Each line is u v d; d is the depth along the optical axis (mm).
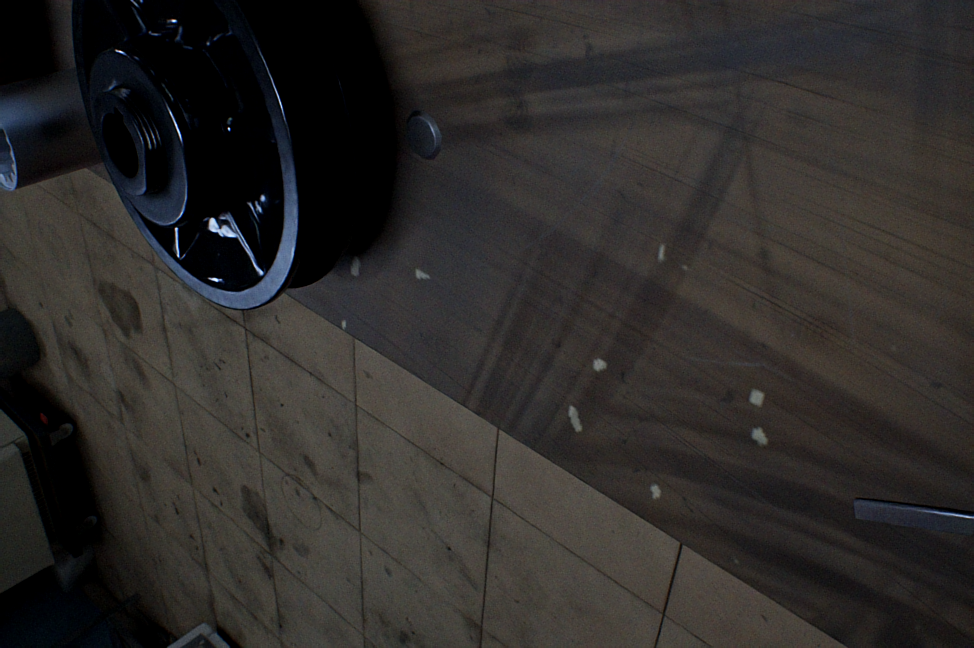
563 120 229
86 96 317
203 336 2443
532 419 283
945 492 198
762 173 198
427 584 2163
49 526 3620
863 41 173
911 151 175
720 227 211
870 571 220
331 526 2377
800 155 191
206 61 265
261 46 239
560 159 235
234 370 2397
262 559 2783
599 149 225
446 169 265
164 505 3195
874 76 174
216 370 2471
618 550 1641
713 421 235
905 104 172
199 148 261
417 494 2027
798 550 233
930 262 181
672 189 215
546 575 1820
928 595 212
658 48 203
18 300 3402
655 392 245
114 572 4002
